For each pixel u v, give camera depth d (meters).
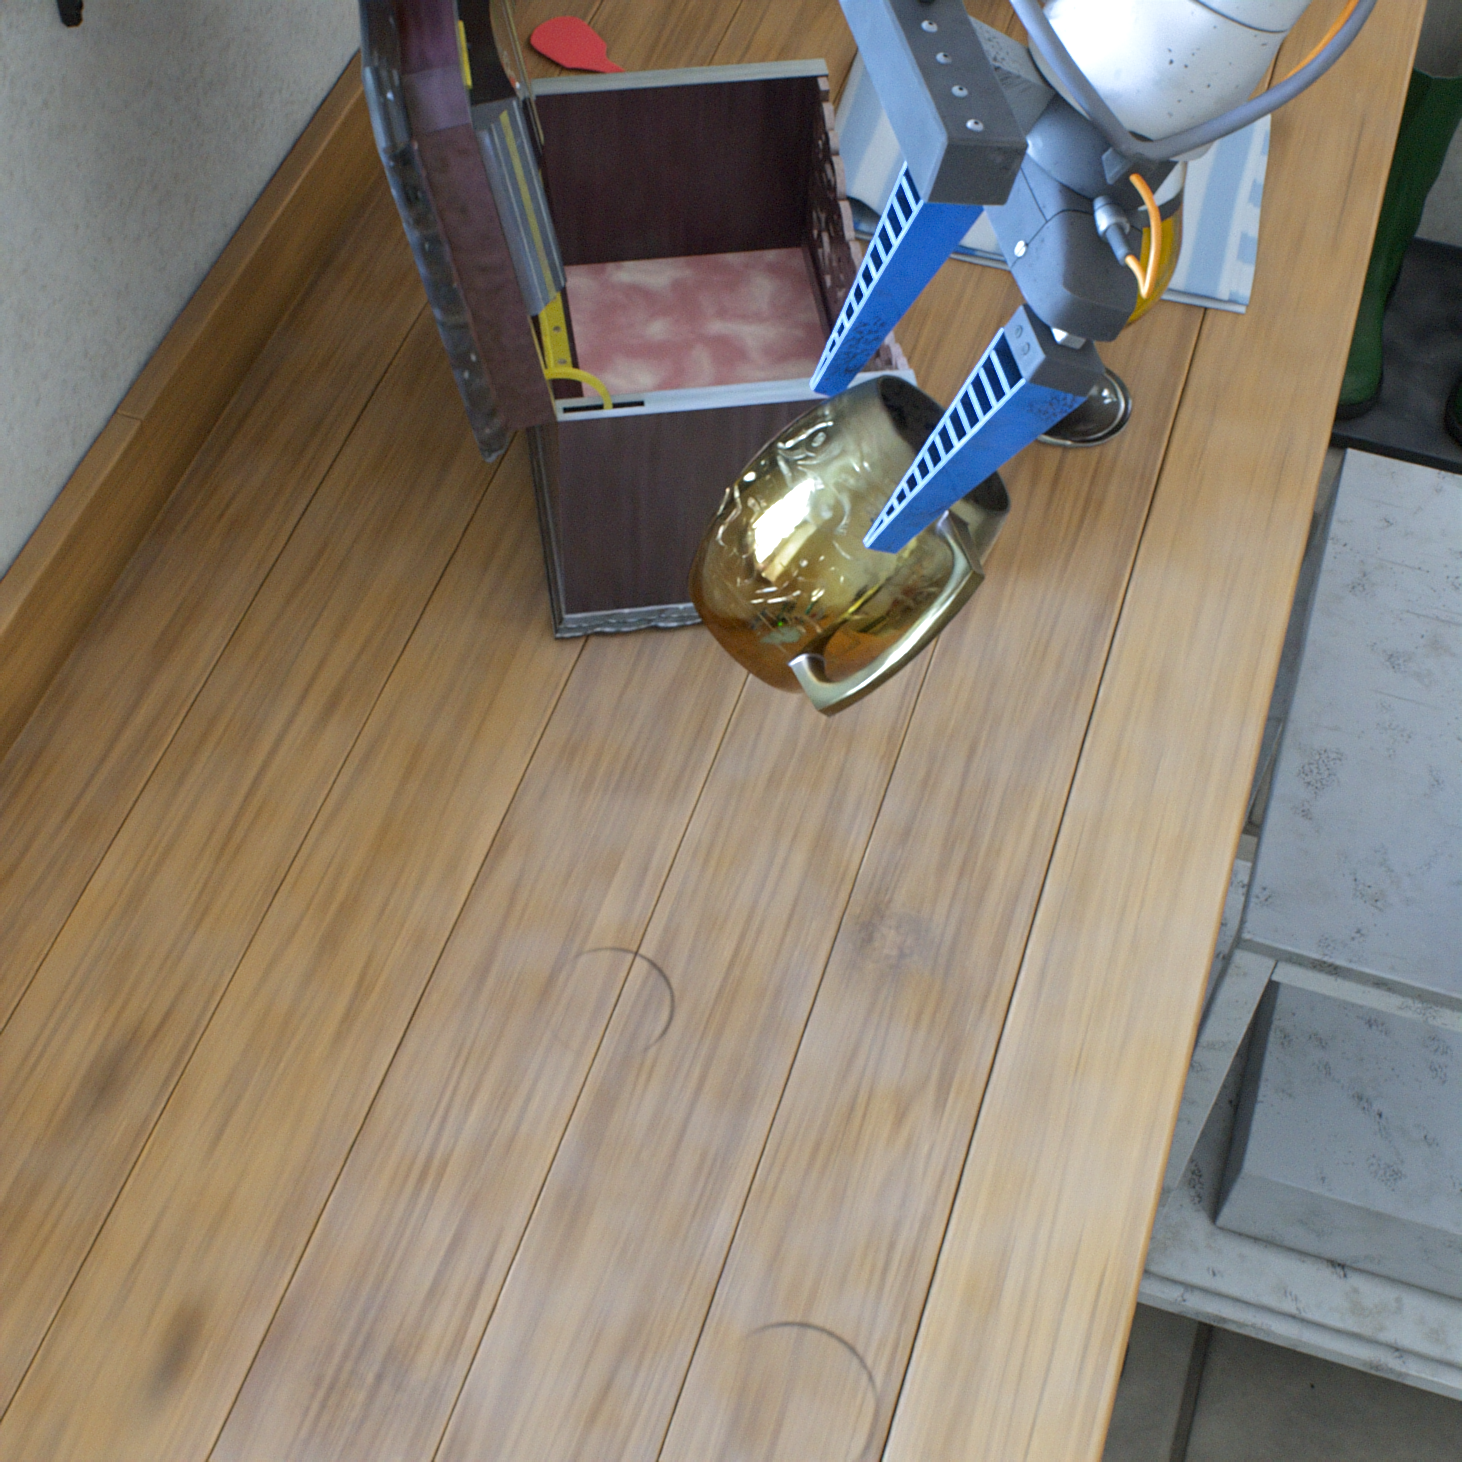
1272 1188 1.696
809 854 1.148
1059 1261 1.022
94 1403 0.971
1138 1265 1.023
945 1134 1.058
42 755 1.169
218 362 1.289
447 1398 0.977
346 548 1.259
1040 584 1.259
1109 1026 1.094
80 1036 1.075
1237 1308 1.750
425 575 1.249
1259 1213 1.732
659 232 1.332
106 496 1.198
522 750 1.181
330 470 1.293
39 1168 1.034
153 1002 1.087
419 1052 1.075
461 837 1.147
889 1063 1.079
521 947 1.111
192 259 1.268
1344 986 1.361
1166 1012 1.100
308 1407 0.973
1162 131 0.761
